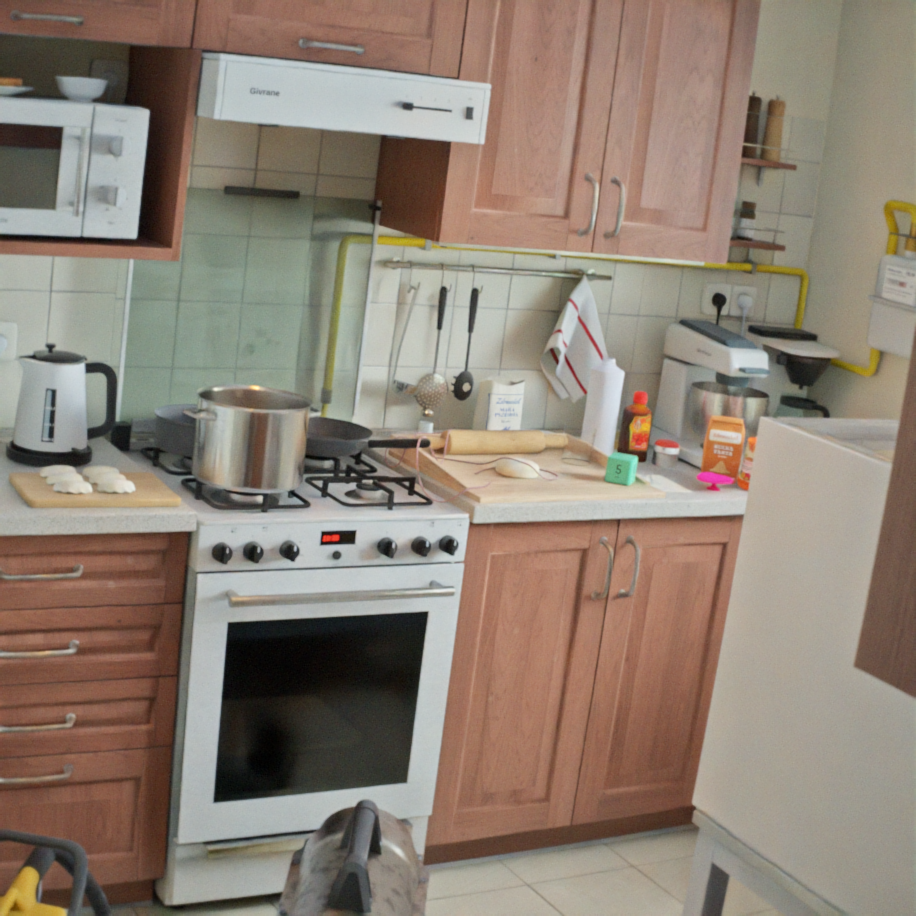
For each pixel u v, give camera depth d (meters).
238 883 3.372
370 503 3.352
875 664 1.037
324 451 3.577
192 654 3.173
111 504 3.059
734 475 3.899
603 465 3.868
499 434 3.831
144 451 3.546
